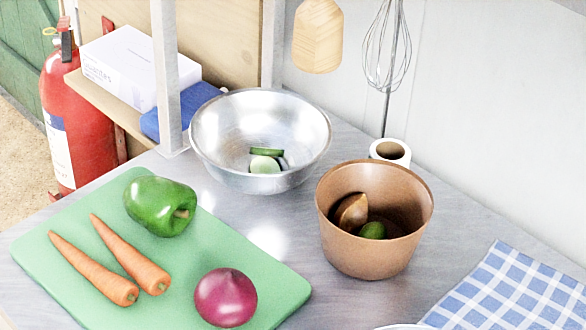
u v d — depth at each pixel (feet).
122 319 2.959
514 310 3.083
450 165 3.936
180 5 4.658
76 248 3.161
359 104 4.238
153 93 4.398
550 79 3.249
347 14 3.989
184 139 3.886
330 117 4.065
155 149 3.809
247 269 3.187
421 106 3.901
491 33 3.375
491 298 3.132
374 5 3.821
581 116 3.211
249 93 3.780
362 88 4.163
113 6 5.265
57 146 5.548
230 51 4.495
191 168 3.719
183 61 4.625
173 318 2.976
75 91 5.230
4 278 3.135
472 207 3.571
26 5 7.520
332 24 3.427
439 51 3.649
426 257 3.321
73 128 5.397
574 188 3.407
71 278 3.106
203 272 3.166
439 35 3.604
